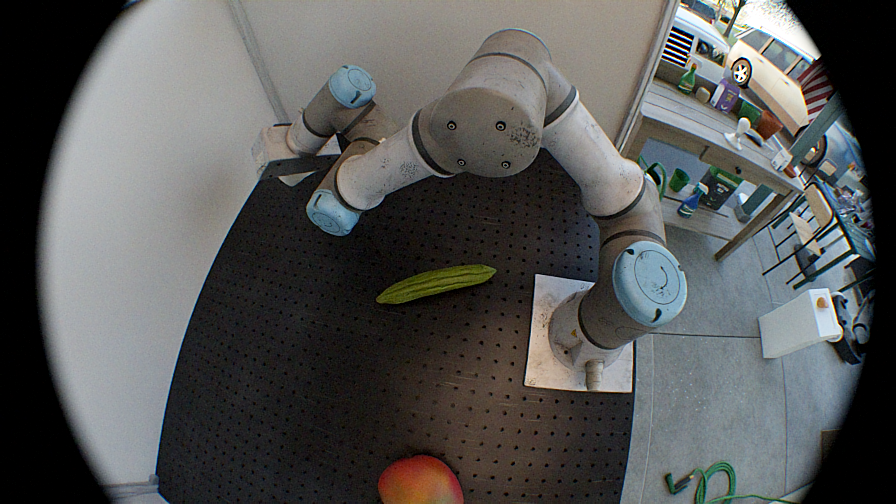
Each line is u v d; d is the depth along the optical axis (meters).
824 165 1.142
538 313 0.438
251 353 0.416
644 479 0.928
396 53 0.474
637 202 0.277
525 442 0.354
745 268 1.441
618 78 0.422
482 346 0.426
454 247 0.508
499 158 0.178
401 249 0.509
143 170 0.281
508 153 0.173
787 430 0.820
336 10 0.380
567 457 0.337
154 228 0.332
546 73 0.199
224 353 0.413
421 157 0.205
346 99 0.294
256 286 0.480
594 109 0.504
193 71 0.314
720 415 1.007
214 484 0.286
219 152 0.465
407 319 0.449
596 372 0.339
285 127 0.362
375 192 0.272
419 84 0.539
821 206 0.805
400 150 0.220
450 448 0.354
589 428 0.355
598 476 0.316
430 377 0.405
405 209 0.556
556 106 0.221
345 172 0.276
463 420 0.374
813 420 0.776
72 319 0.162
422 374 0.408
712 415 1.019
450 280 0.440
